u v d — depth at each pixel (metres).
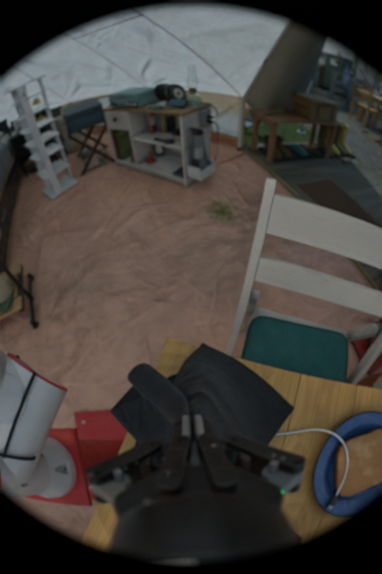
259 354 0.622
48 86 1.784
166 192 1.816
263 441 0.299
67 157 2.422
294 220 0.435
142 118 1.706
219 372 0.355
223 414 0.260
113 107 1.604
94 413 0.952
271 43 1.047
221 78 1.506
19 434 0.234
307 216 0.422
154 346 1.149
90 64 1.496
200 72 1.475
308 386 0.366
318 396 0.354
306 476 0.277
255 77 1.412
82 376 1.063
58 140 1.688
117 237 1.565
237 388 0.357
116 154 2.053
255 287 1.309
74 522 0.625
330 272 1.345
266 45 1.075
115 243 1.535
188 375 0.308
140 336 1.179
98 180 2.007
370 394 0.340
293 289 0.504
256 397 0.359
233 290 1.305
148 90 1.437
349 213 1.650
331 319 1.176
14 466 0.210
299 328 0.657
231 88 1.649
